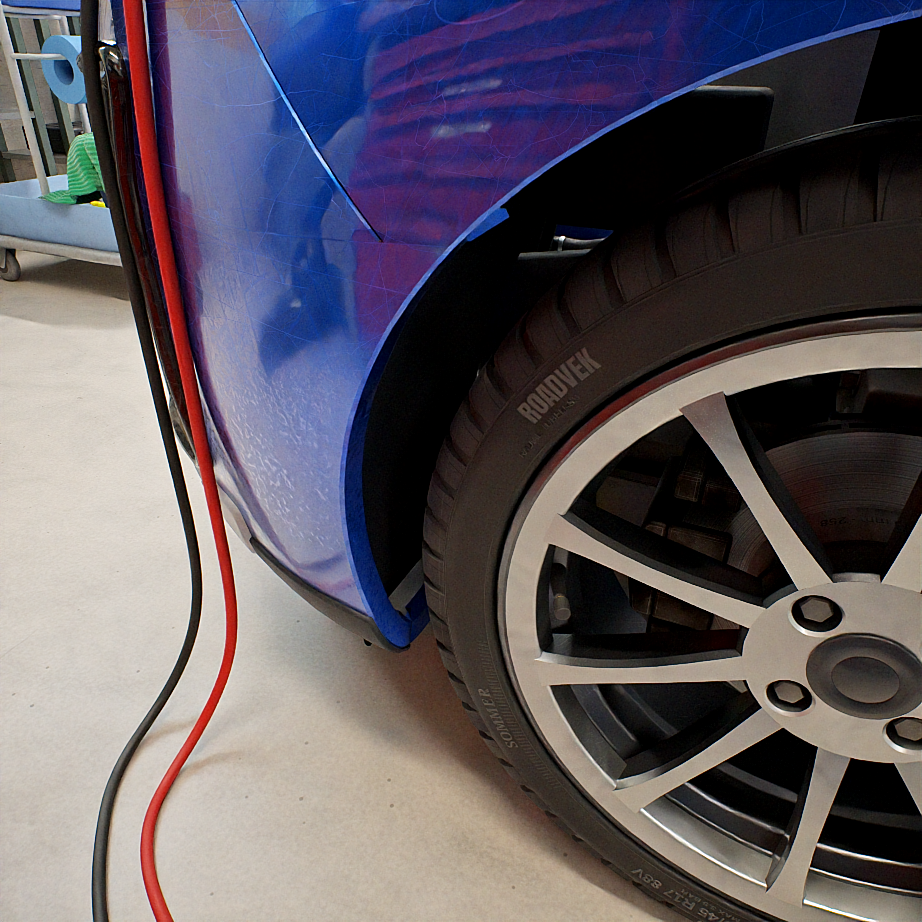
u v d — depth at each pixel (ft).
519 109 0.983
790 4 0.809
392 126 1.081
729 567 1.522
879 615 1.339
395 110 1.068
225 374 1.670
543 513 1.466
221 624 2.925
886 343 1.060
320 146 1.170
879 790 1.912
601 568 2.141
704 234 1.108
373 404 1.662
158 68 1.451
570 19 0.906
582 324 1.246
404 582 2.289
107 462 4.057
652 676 1.580
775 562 1.510
